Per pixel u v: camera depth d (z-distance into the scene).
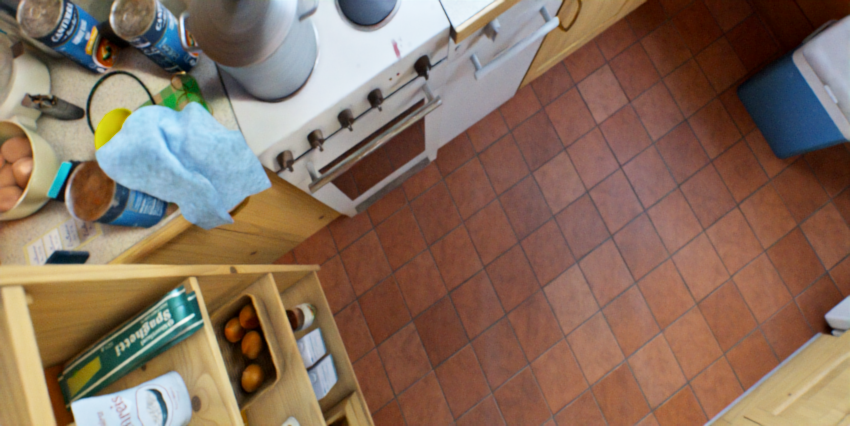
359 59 0.663
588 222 1.493
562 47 1.304
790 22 1.518
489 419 1.387
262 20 0.527
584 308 1.439
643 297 1.440
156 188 0.565
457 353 1.429
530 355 1.419
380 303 1.469
